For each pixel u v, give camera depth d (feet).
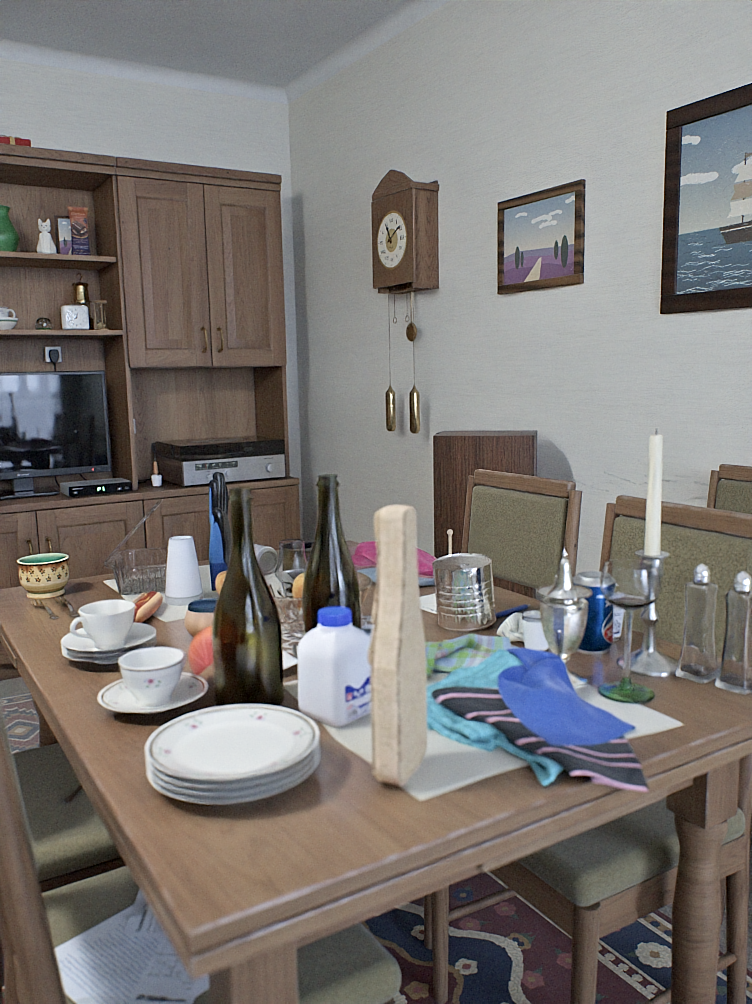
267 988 2.691
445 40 10.090
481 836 2.717
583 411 8.779
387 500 12.274
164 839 2.654
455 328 10.489
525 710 3.296
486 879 6.557
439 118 10.339
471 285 10.137
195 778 2.858
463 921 6.064
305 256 13.677
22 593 5.725
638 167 7.870
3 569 10.844
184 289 11.892
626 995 5.319
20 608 5.353
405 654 2.889
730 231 7.086
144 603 5.056
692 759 3.256
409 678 2.934
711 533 4.819
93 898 3.886
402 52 10.854
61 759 5.307
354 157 12.100
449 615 4.688
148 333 11.715
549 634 3.817
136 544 11.710
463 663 4.097
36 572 5.496
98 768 3.145
